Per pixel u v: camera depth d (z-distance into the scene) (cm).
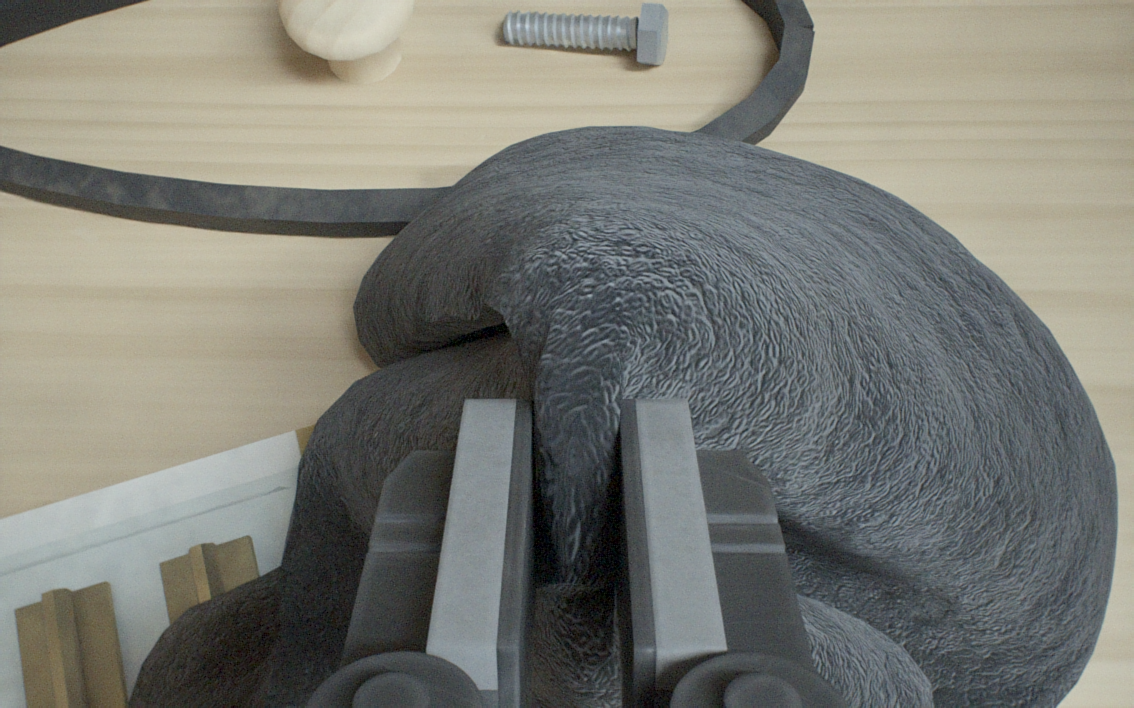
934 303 19.0
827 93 27.3
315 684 18.9
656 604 9.0
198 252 26.6
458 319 15.7
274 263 26.4
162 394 25.4
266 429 25.0
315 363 25.5
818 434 14.4
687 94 27.5
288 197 25.8
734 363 12.8
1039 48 27.5
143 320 26.1
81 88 28.3
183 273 26.4
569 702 13.5
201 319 26.0
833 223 18.8
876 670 16.2
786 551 20.5
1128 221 25.8
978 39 27.6
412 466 11.3
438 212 21.4
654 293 12.0
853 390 14.9
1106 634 22.7
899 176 26.4
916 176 26.4
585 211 13.5
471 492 10.2
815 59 27.7
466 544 9.6
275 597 21.3
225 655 20.5
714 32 28.1
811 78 27.5
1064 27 27.6
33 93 28.4
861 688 15.8
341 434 18.7
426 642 9.2
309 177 27.2
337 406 19.2
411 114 27.7
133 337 25.9
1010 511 18.4
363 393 18.5
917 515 16.8
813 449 14.5
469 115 27.6
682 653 8.6
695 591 9.1
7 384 25.7
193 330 25.9
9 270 26.7
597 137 22.9
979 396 18.1
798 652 9.1
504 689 8.8
